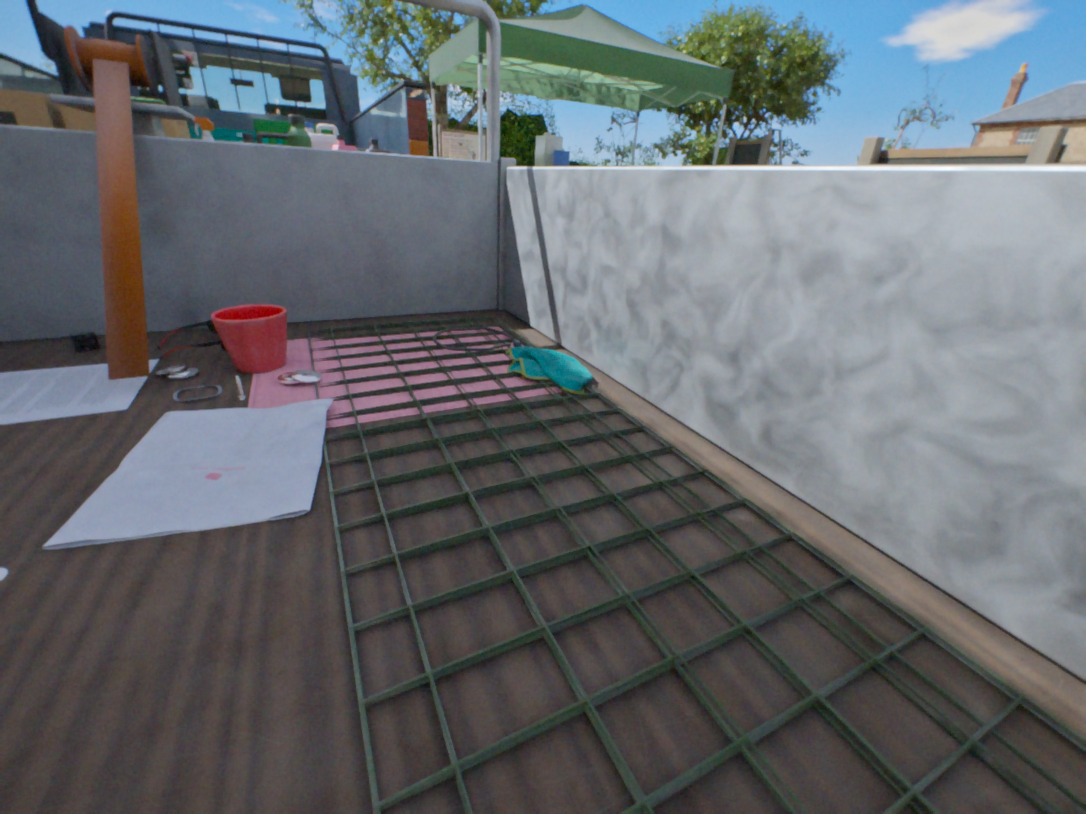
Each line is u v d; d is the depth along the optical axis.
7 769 0.269
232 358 0.789
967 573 0.405
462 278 1.206
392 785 0.272
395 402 0.727
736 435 0.613
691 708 0.321
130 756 0.278
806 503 0.544
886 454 0.451
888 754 0.301
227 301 1.001
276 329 0.789
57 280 0.870
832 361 0.485
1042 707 0.335
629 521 0.498
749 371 0.580
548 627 0.364
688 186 0.625
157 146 0.859
